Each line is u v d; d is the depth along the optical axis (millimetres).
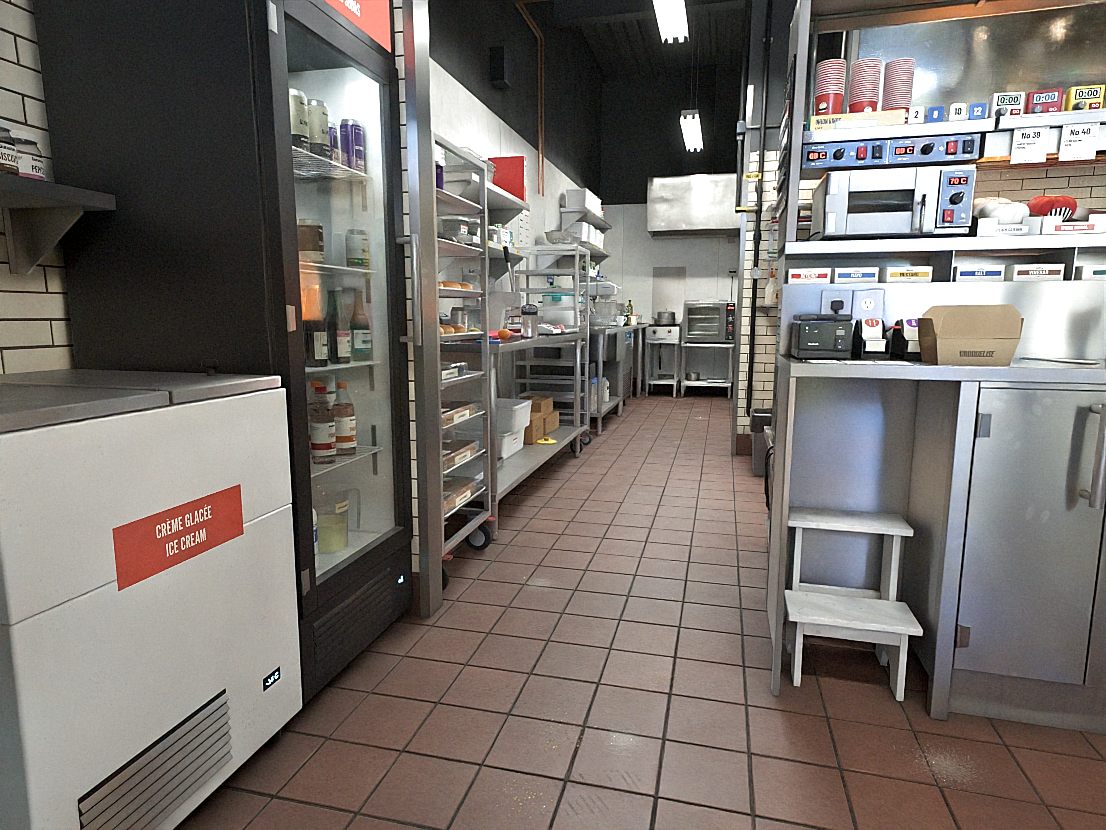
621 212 8589
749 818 1380
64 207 1523
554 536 3087
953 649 1684
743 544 2991
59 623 1031
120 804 1147
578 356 4637
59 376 1473
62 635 1037
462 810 1397
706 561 2785
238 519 1396
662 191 7701
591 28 6803
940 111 1892
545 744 1606
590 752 1580
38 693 1006
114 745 1136
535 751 1581
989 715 1730
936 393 1777
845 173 1922
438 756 1565
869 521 1916
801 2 1881
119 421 1115
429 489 2208
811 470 2052
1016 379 1559
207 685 1334
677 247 8481
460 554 2853
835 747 1610
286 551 1557
